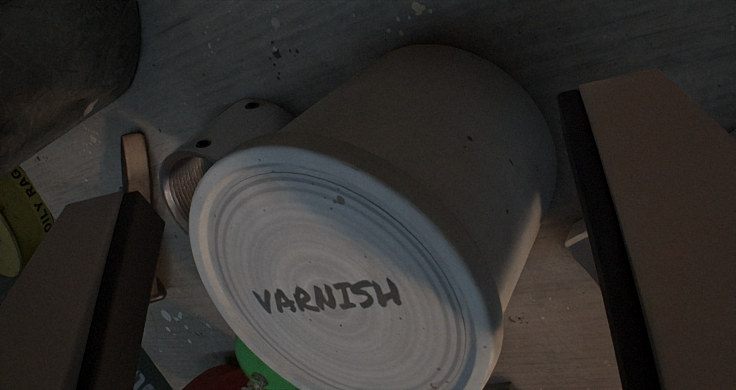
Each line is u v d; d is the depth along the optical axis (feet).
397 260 0.643
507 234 0.700
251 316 0.809
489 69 0.818
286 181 0.657
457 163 0.678
